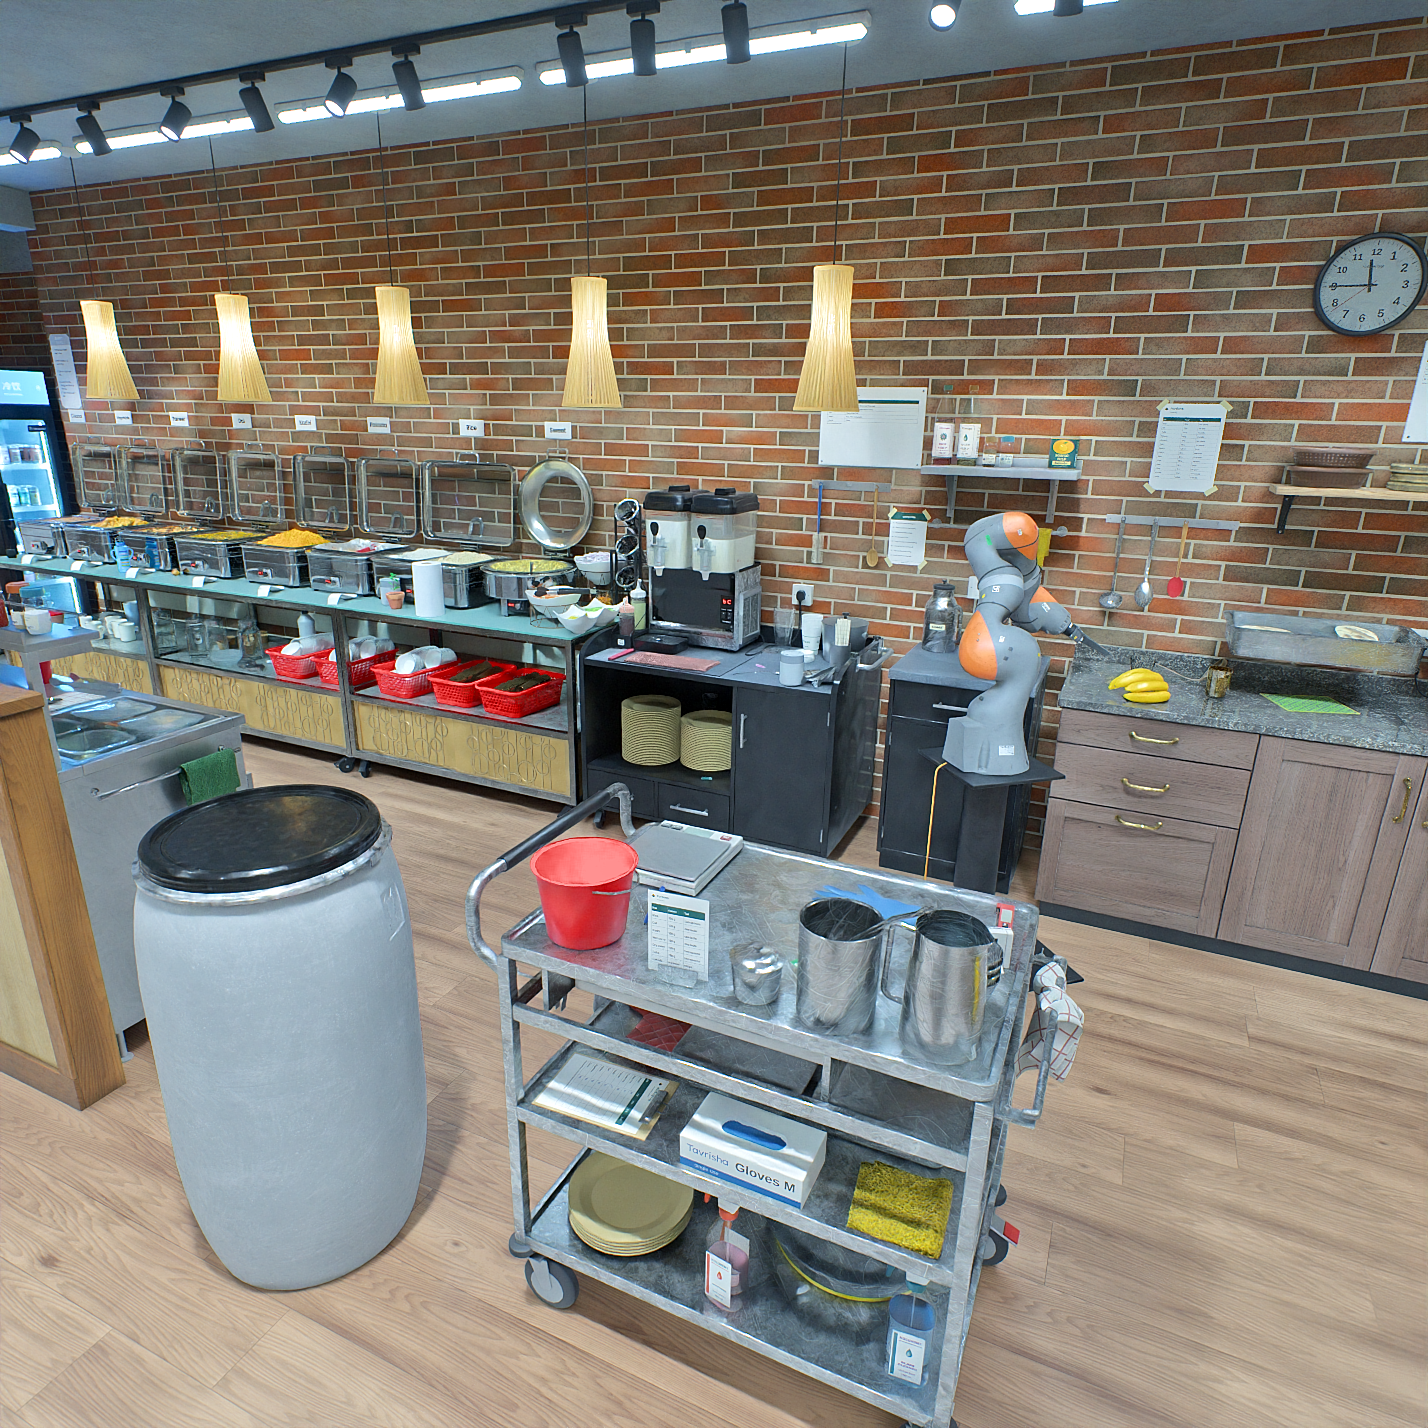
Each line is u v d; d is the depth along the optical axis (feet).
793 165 11.641
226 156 14.747
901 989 4.896
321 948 5.451
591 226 12.980
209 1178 5.745
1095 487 11.211
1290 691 10.470
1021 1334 5.992
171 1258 6.401
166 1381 5.594
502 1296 6.176
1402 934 9.313
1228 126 9.713
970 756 9.285
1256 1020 9.215
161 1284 6.210
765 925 5.485
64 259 17.603
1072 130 10.297
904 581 12.523
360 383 15.461
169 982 5.323
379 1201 6.212
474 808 13.752
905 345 11.669
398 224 14.289
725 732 12.522
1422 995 9.595
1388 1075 8.469
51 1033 7.536
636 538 13.427
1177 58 9.732
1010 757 9.239
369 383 15.383
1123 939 10.615
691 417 13.150
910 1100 5.374
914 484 12.104
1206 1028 9.077
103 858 7.724
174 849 5.544
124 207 16.585
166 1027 5.446
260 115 10.937
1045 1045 4.760
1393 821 9.058
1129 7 8.814
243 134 13.534
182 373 17.133
